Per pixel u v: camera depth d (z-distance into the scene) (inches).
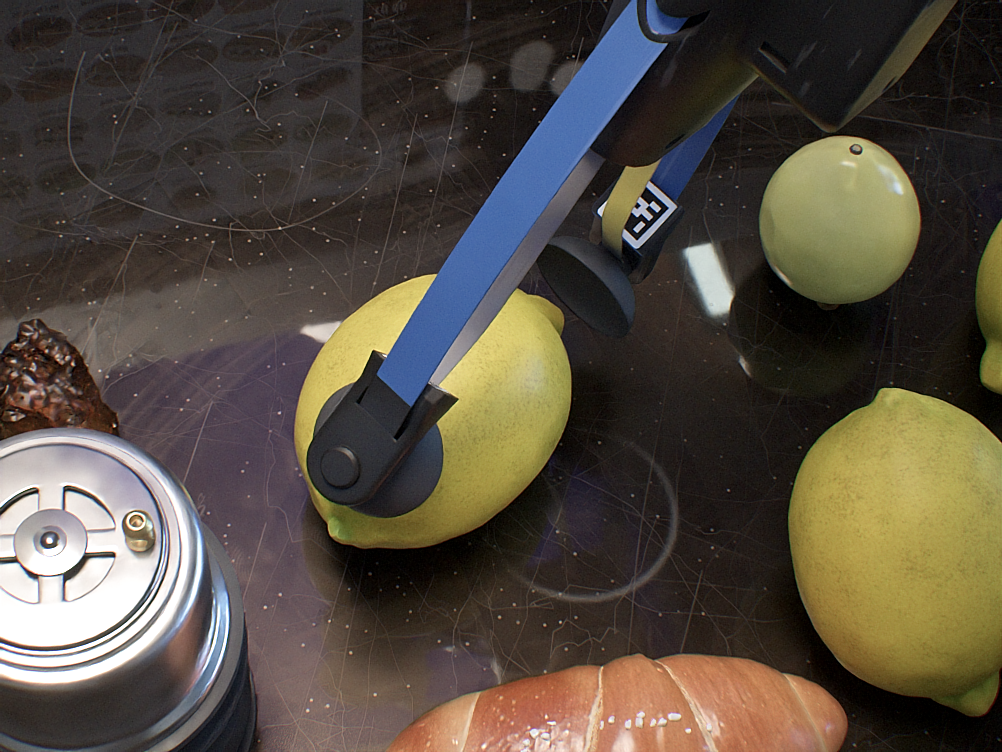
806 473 21.17
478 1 28.13
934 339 25.04
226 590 19.53
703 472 23.79
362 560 22.94
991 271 23.50
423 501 20.50
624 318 23.40
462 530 21.83
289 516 23.24
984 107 27.38
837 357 24.82
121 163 26.20
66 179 26.01
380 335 21.60
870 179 23.37
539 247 19.02
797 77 16.43
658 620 22.62
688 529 23.33
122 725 18.24
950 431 20.47
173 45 27.44
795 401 24.42
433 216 25.87
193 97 26.90
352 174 26.22
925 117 27.21
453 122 26.81
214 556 19.74
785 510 23.52
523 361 21.63
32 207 25.72
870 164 23.41
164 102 26.83
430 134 26.67
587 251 22.74
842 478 20.56
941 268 25.70
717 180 26.40
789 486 23.71
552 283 24.00
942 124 27.15
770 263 24.51
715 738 19.89
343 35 27.65
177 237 25.53
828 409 24.37
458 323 18.38
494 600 22.70
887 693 22.15
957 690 20.86
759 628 22.60
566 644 22.41
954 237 26.01
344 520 21.62
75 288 25.00
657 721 19.79
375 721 21.77
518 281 19.31
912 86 27.54
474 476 21.28
